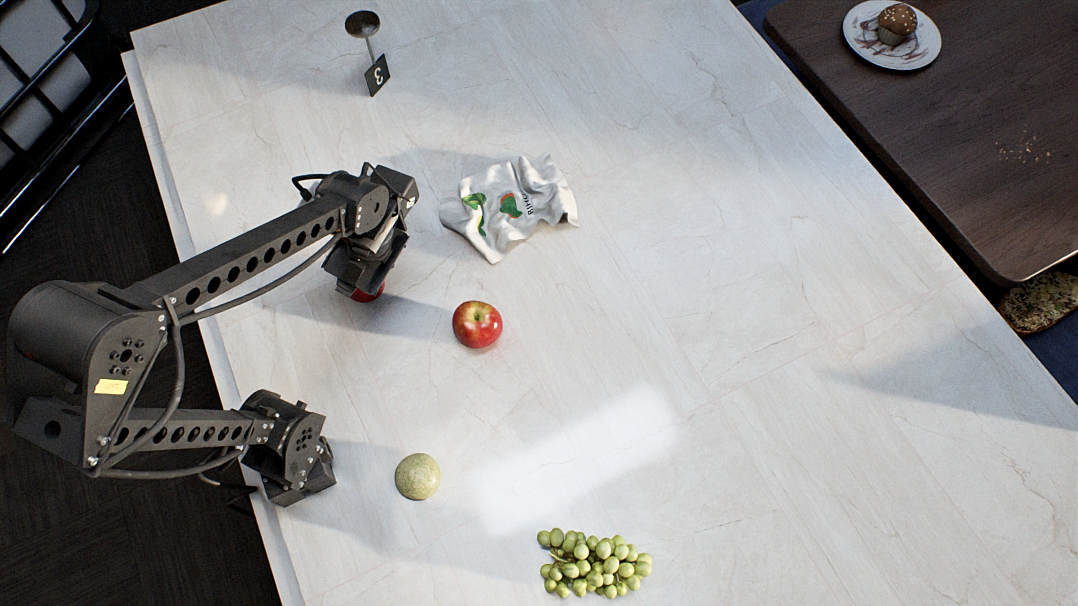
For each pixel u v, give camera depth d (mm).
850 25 1432
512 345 1145
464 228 1197
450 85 1395
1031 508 1025
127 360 561
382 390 1112
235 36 1459
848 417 1089
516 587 982
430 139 1335
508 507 1031
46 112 2054
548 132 1341
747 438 1075
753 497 1035
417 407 1099
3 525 1726
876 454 1063
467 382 1117
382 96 1384
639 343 1146
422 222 1252
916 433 1077
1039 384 1111
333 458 1064
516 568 993
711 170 1300
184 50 1443
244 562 1687
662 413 1093
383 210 916
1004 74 1394
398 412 1096
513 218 1238
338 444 1073
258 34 1462
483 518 1024
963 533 1010
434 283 1197
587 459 1062
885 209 1260
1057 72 1397
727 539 1009
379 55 1433
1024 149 1310
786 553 1000
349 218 857
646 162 1309
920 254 1219
